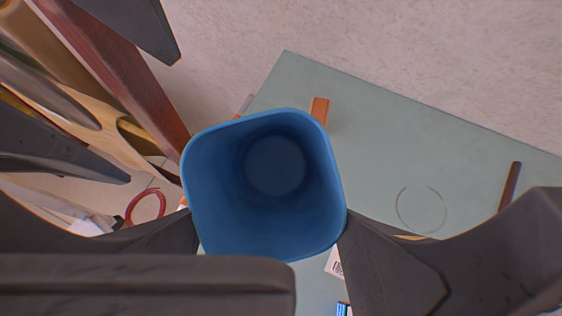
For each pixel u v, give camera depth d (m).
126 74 0.368
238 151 0.204
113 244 0.073
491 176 0.448
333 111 0.486
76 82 1.011
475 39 0.363
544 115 0.410
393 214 0.428
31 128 0.083
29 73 0.366
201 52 0.665
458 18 0.351
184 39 0.651
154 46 0.148
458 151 0.462
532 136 0.450
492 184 0.443
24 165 0.113
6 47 1.350
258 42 0.549
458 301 0.061
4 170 0.109
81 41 0.312
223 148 0.171
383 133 0.472
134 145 0.933
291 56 0.524
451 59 0.401
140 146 0.935
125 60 0.358
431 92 0.465
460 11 0.343
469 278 0.057
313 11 0.435
